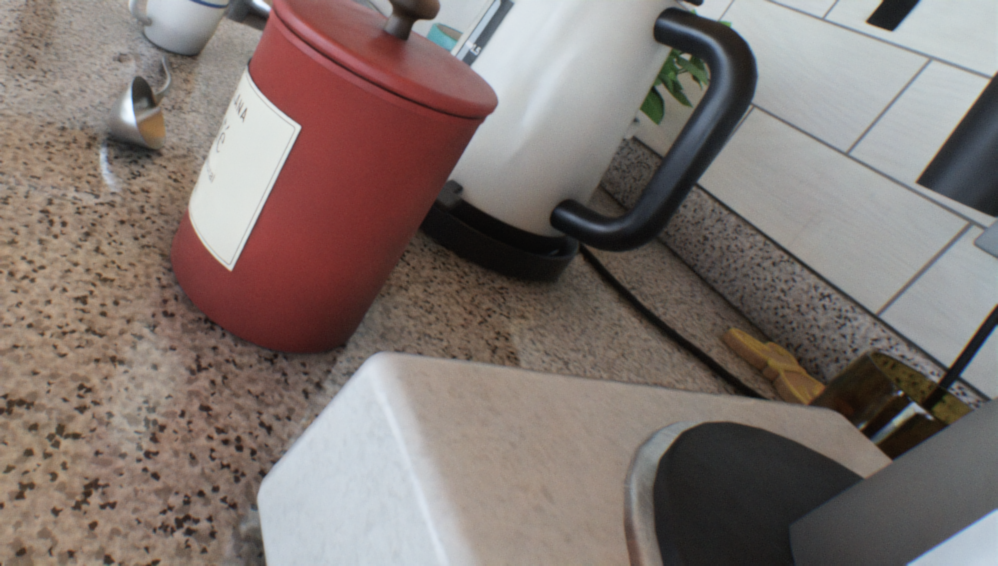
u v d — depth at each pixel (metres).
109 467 0.186
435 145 0.231
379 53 0.221
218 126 0.422
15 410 0.188
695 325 0.505
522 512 0.144
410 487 0.142
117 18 0.512
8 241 0.246
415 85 0.213
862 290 0.517
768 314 0.562
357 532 0.149
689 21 0.369
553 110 0.397
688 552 0.143
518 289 0.415
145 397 0.213
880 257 0.512
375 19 0.265
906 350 0.474
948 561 0.125
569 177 0.414
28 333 0.214
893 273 0.502
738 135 0.642
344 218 0.235
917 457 0.148
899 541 0.135
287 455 0.184
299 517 0.167
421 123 0.223
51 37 0.424
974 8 0.505
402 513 0.141
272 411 0.233
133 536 0.173
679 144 0.360
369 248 0.247
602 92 0.395
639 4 0.379
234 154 0.245
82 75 0.397
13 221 0.257
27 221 0.260
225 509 0.191
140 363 0.224
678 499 0.158
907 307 0.489
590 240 0.397
